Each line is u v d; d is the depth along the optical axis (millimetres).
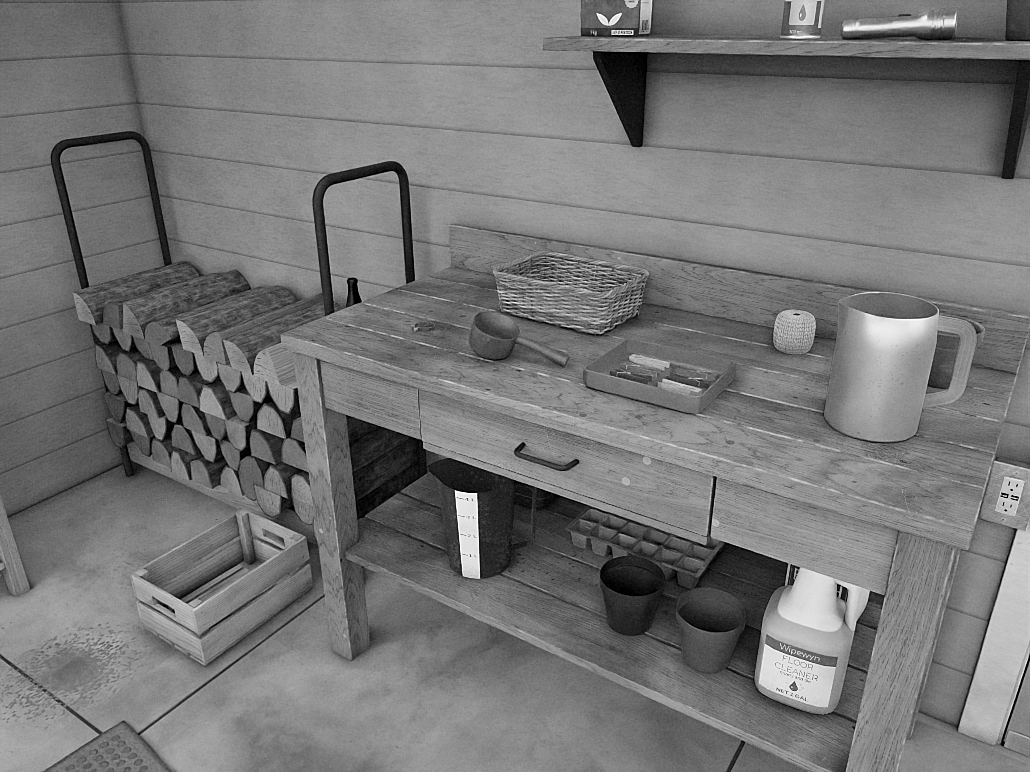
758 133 1625
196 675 2009
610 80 1588
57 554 2463
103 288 2581
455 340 1674
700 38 1445
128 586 2322
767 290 1697
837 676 1419
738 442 1272
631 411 1373
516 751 1794
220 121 2503
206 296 2579
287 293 2553
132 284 2641
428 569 1859
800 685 1444
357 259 2382
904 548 1130
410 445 2438
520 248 2008
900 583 1152
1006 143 1332
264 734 1843
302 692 1955
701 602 1617
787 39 1364
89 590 2308
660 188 1781
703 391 1429
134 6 2537
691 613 1617
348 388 1693
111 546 2497
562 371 1526
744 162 1660
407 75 2051
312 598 2266
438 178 2111
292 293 2600
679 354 1530
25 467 2660
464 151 2036
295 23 2196
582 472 1416
